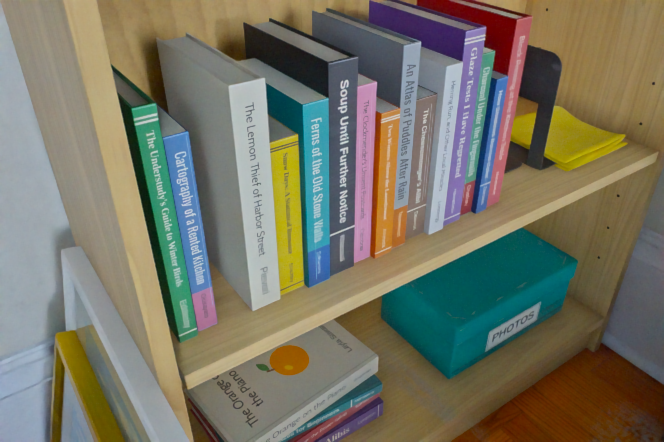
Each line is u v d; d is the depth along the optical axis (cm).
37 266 72.9
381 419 87.0
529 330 102.5
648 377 105.1
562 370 106.5
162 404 47.7
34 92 56.0
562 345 99.5
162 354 47.6
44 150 66.9
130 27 62.6
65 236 73.2
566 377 105.1
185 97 53.8
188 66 50.5
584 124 92.1
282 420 74.4
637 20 83.5
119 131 36.9
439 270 98.2
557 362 105.7
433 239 67.9
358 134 55.5
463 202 70.9
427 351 95.8
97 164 39.3
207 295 53.8
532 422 97.1
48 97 48.9
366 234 63.0
